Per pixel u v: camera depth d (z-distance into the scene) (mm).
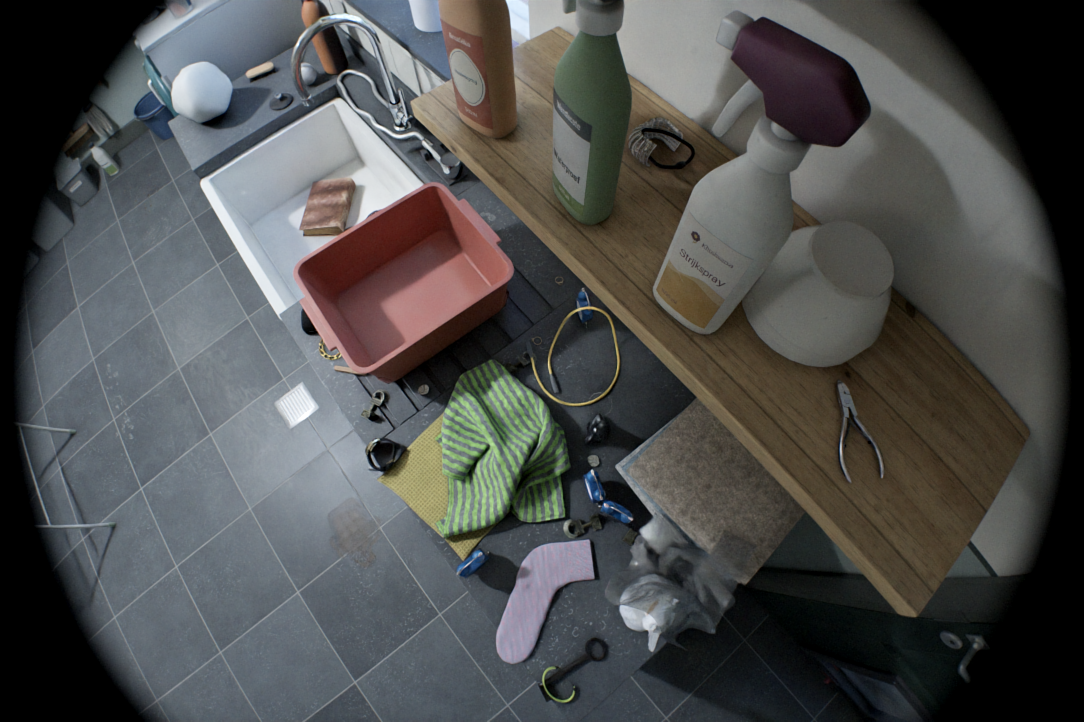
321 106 1358
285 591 1673
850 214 469
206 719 1492
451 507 890
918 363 441
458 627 1633
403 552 1727
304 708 1526
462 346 1019
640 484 787
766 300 426
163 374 1991
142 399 1949
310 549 1729
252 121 1289
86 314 2116
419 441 944
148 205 2357
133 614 1620
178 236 2269
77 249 2272
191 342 2047
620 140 399
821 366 440
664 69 545
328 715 1520
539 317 1043
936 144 351
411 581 1690
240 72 1389
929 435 415
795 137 255
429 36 1028
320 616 1643
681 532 807
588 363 1002
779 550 1195
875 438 415
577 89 361
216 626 1620
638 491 863
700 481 750
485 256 991
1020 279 351
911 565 374
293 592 1672
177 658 1570
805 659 1570
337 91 1359
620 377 990
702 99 531
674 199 513
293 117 1326
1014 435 412
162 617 1623
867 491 398
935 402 426
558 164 463
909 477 401
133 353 2031
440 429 952
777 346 443
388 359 848
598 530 882
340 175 1550
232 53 1324
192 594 1660
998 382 428
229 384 1971
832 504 395
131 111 2434
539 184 522
